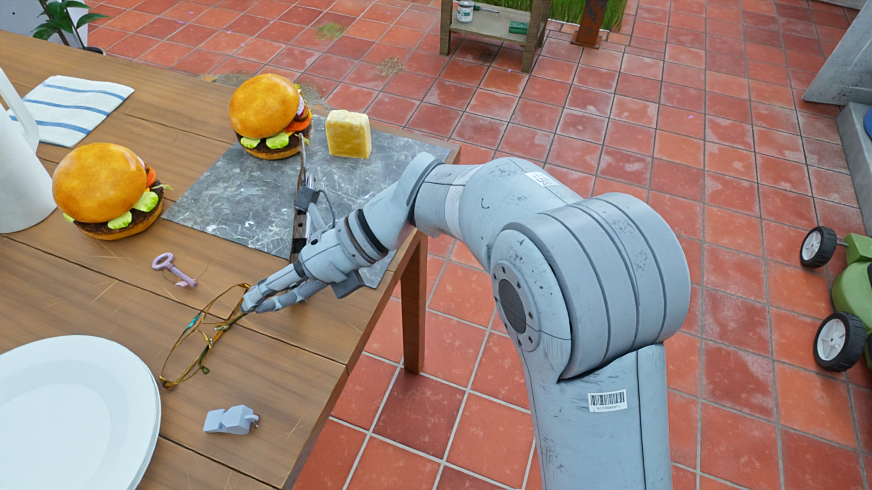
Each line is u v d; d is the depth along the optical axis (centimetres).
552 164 193.4
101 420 49.9
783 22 277.9
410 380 134.4
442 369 136.7
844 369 131.1
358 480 117.7
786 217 178.0
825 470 121.6
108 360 52.8
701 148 202.2
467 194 32.3
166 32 252.0
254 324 59.3
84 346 53.6
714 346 143.4
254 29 255.9
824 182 190.9
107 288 62.1
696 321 148.7
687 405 131.7
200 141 81.0
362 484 117.2
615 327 23.3
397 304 149.9
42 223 68.7
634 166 193.8
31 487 45.7
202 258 65.5
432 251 163.6
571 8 280.8
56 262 64.4
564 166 192.7
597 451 26.2
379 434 124.8
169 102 87.7
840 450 124.8
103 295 61.4
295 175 75.9
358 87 223.9
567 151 198.6
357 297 62.2
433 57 242.2
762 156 200.0
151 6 270.0
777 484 119.3
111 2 272.2
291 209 71.3
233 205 71.5
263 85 73.1
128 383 51.2
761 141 206.4
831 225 176.1
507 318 27.4
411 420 127.3
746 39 263.5
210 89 90.6
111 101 86.0
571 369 24.4
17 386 51.4
